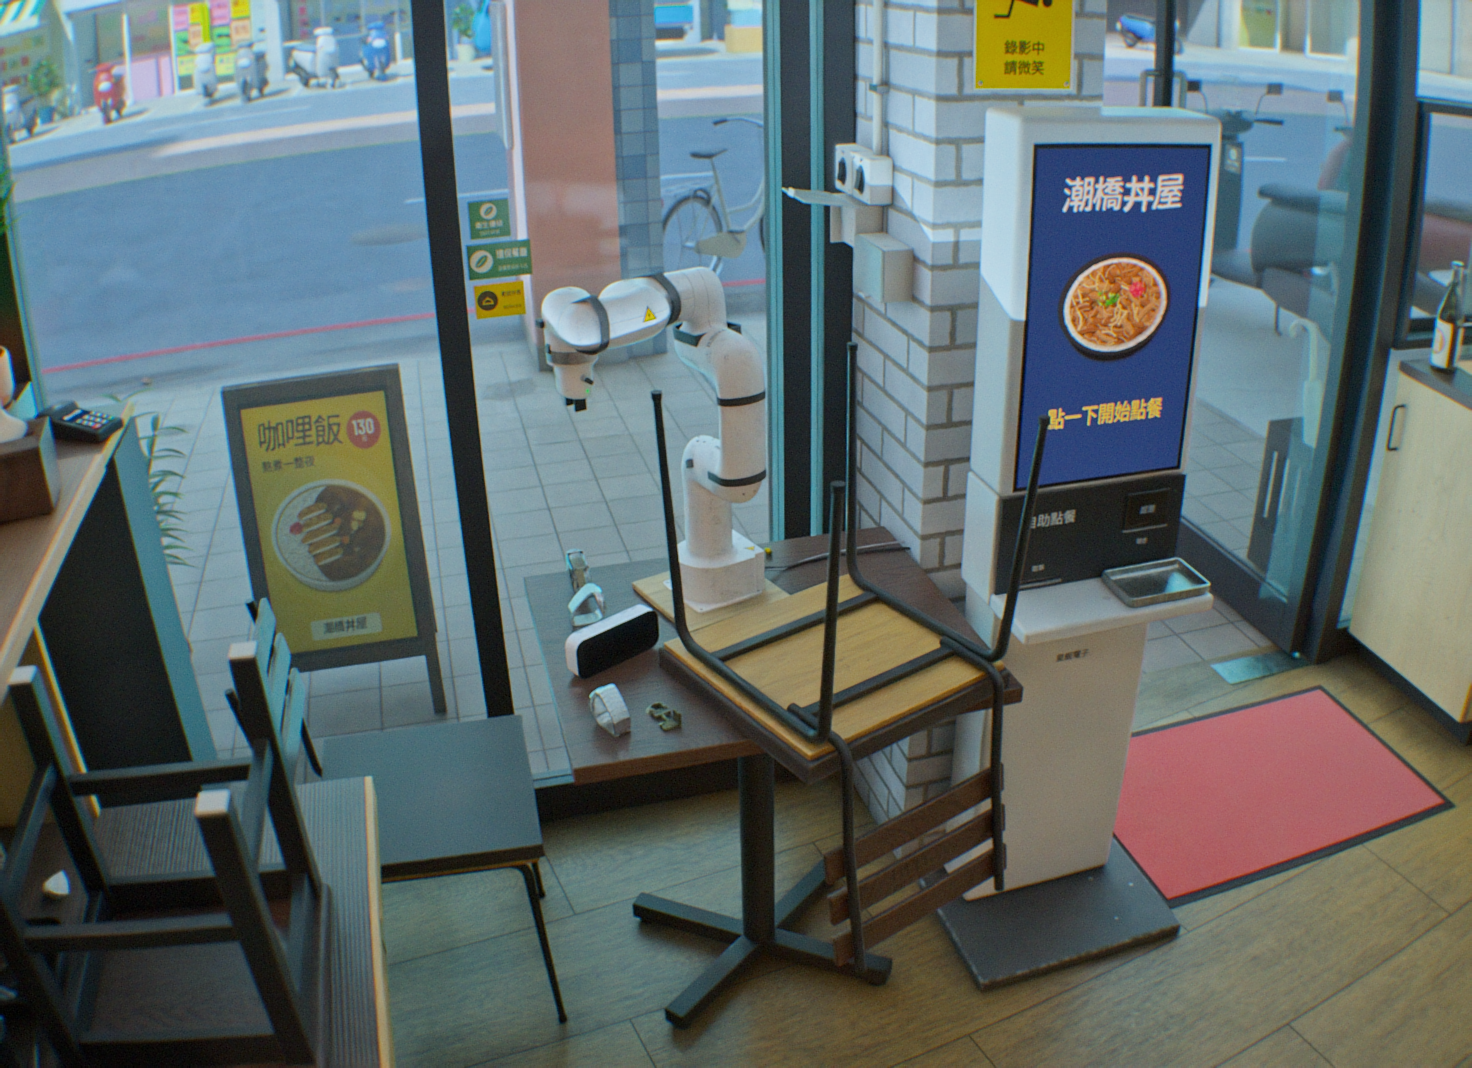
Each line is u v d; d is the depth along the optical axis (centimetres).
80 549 198.3
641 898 246.1
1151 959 230.6
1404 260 278.6
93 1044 115.0
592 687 191.1
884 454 238.5
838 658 189.1
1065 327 192.0
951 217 201.1
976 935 236.4
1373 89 259.8
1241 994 219.3
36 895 146.9
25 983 108.7
